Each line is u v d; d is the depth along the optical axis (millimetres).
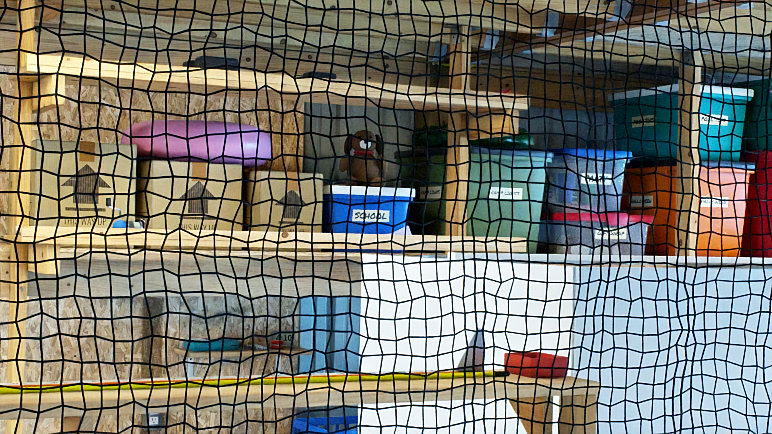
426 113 5639
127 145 4219
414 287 3136
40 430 4866
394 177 5702
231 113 5205
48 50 4877
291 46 5324
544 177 4948
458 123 4579
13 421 3874
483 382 1668
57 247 3663
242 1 4226
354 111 5608
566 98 5941
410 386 1736
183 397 1573
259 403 1519
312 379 1744
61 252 4028
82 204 4155
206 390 1641
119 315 5001
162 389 1640
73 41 4920
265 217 4395
